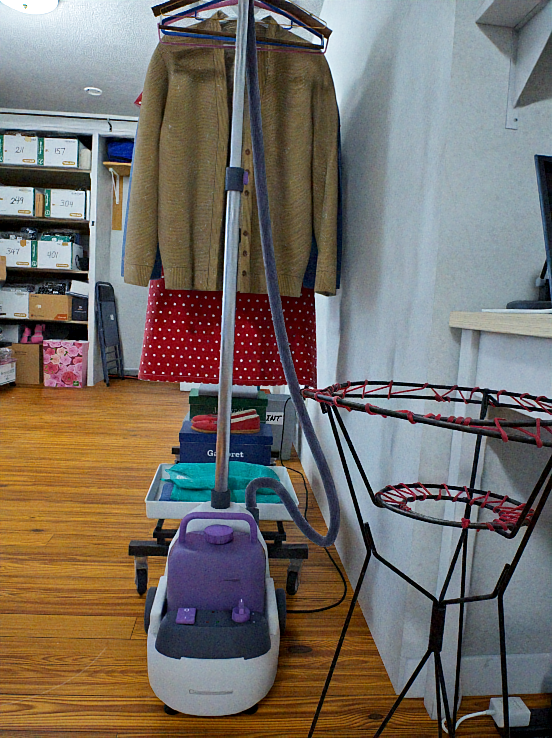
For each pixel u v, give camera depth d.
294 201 1.470
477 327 0.827
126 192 4.875
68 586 1.368
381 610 1.171
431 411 0.974
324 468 1.227
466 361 0.908
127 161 4.477
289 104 1.463
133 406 3.741
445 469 0.990
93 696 0.988
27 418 3.195
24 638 1.144
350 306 1.639
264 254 1.168
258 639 0.940
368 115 1.504
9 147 4.161
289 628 1.246
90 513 1.847
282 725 0.946
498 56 0.907
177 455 2.287
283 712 0.978
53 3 2.493
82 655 1.103
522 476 1.004
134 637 1.176
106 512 1.865
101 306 4.465
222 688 0.910
